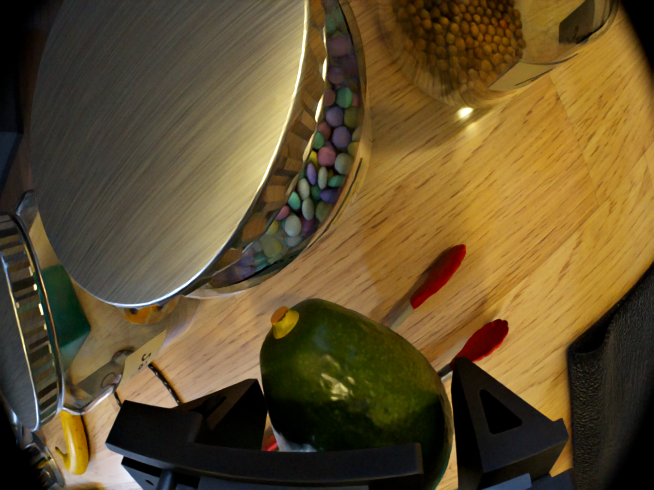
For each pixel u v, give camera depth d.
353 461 0.061
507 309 0.192
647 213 0.162
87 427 0.276
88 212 0.057
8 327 0.073
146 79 0.052
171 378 0.237
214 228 0.053
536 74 0.104
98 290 0.059
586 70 0.162
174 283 0.055
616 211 0.169
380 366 0.106
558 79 0.168
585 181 0.173
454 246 0.186
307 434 0.099
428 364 0.125
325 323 0.108
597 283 0.178
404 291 0.201
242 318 0.220
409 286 0.201
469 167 0.187
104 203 0.056
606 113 0.162
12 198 1.499
